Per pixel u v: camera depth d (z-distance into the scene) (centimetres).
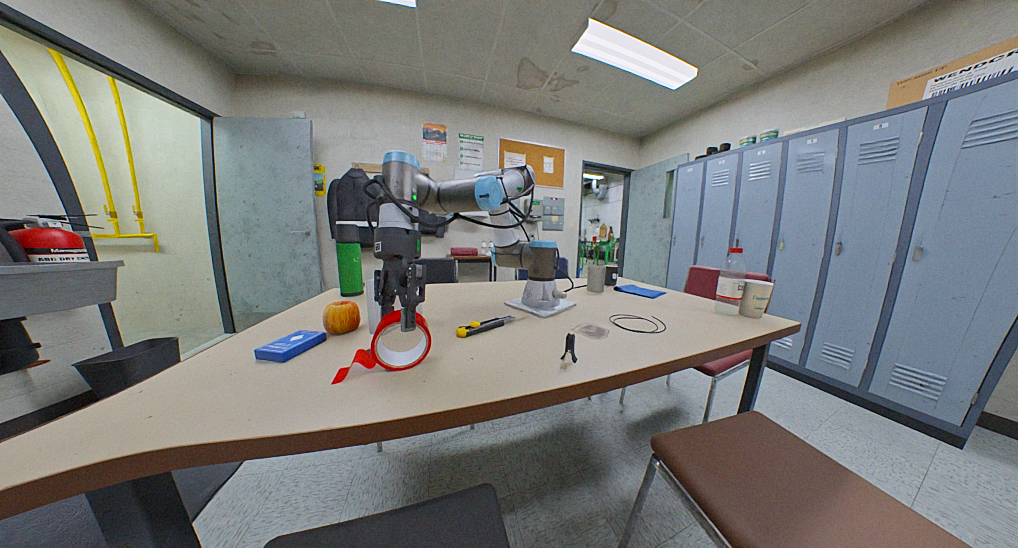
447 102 234.9
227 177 164.5
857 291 113.3
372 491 74.4
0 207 77.3
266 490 68.7
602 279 90.9
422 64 185.6
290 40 145.1
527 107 256.9
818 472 39.7
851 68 127.7
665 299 82.5
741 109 198.2
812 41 131.1
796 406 116.4
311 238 192.4
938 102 85.4
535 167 277.4
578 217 309.3
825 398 120.8
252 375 30.1
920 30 105.3
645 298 83.5
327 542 29.3
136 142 151.8
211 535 54.0
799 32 126.6
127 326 167.1
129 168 149.0
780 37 133.2
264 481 71.5
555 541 63.0
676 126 266.1
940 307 87.3
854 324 114.5
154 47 112.7
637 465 88.2
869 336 108.5
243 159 166.2
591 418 114.5
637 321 59.2
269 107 183.5
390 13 134.3
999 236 76.6
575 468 87.5
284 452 21.3
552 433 104.9
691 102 226.1
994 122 77.1
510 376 34.4
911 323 94.7
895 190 97.8
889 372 101.1
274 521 60.2
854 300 114.6
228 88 164.2
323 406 25.9
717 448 47.8
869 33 118.9
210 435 19.6
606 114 264.8
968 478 73.6
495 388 31.4
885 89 116.1
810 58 145.1
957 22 98.3
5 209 77.9
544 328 53.5
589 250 1104.4
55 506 59.0
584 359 39.8
